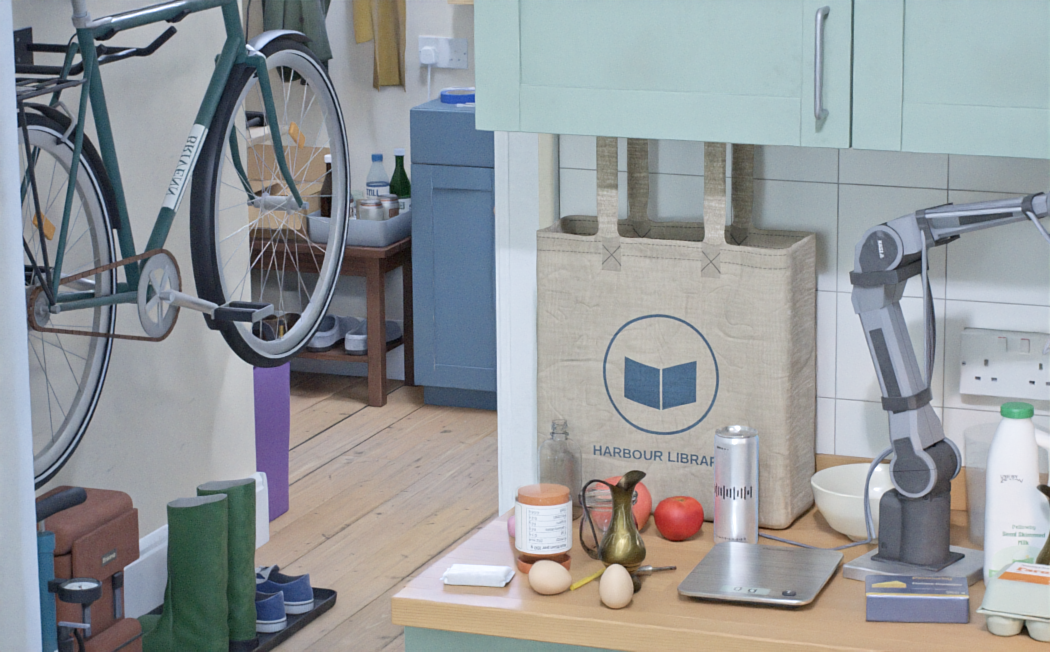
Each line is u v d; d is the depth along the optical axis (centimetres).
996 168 400.8
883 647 356.2
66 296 560.1
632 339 404.1
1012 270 403.0
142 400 654.1
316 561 699.1
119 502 585.2
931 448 379.2
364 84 856.0
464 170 815.2
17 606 480.6
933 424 380.7
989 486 372.9
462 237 820.4
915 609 364.1
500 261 428.2
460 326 826.3
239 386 698.2
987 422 408.7
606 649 371.9
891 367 378.2
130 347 647.3
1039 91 365.4
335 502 746.9
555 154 421.7
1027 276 402.4
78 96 618.7
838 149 408.0
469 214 818.2
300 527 726.1
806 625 364.3
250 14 864.2
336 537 717.7
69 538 566.7
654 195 418.9
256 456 718.9
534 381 430.3
